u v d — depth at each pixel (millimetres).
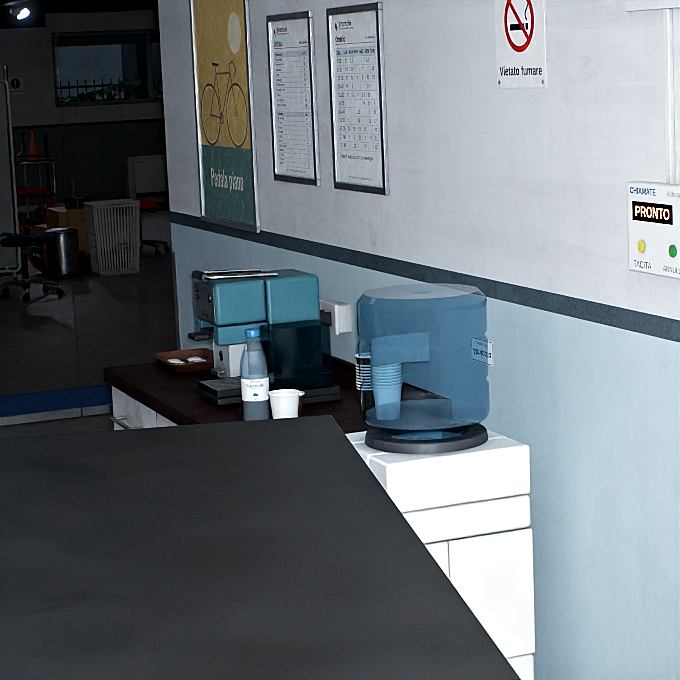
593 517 3406
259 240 5079
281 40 4731
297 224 4775
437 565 2249
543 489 3590
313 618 2056
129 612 2108
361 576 2216
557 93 3372
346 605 2100
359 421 3980
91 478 2815
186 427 3183
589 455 3397
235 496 2657
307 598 2134
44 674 1901
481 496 3412
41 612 2122
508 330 3665
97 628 2052
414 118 3997
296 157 4713
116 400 4830
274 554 2332
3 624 2081
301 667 1890
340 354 4572
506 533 3445
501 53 3564
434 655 1909
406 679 1839
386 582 2185
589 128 3273
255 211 5051
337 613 2071
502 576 3454
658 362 3130
